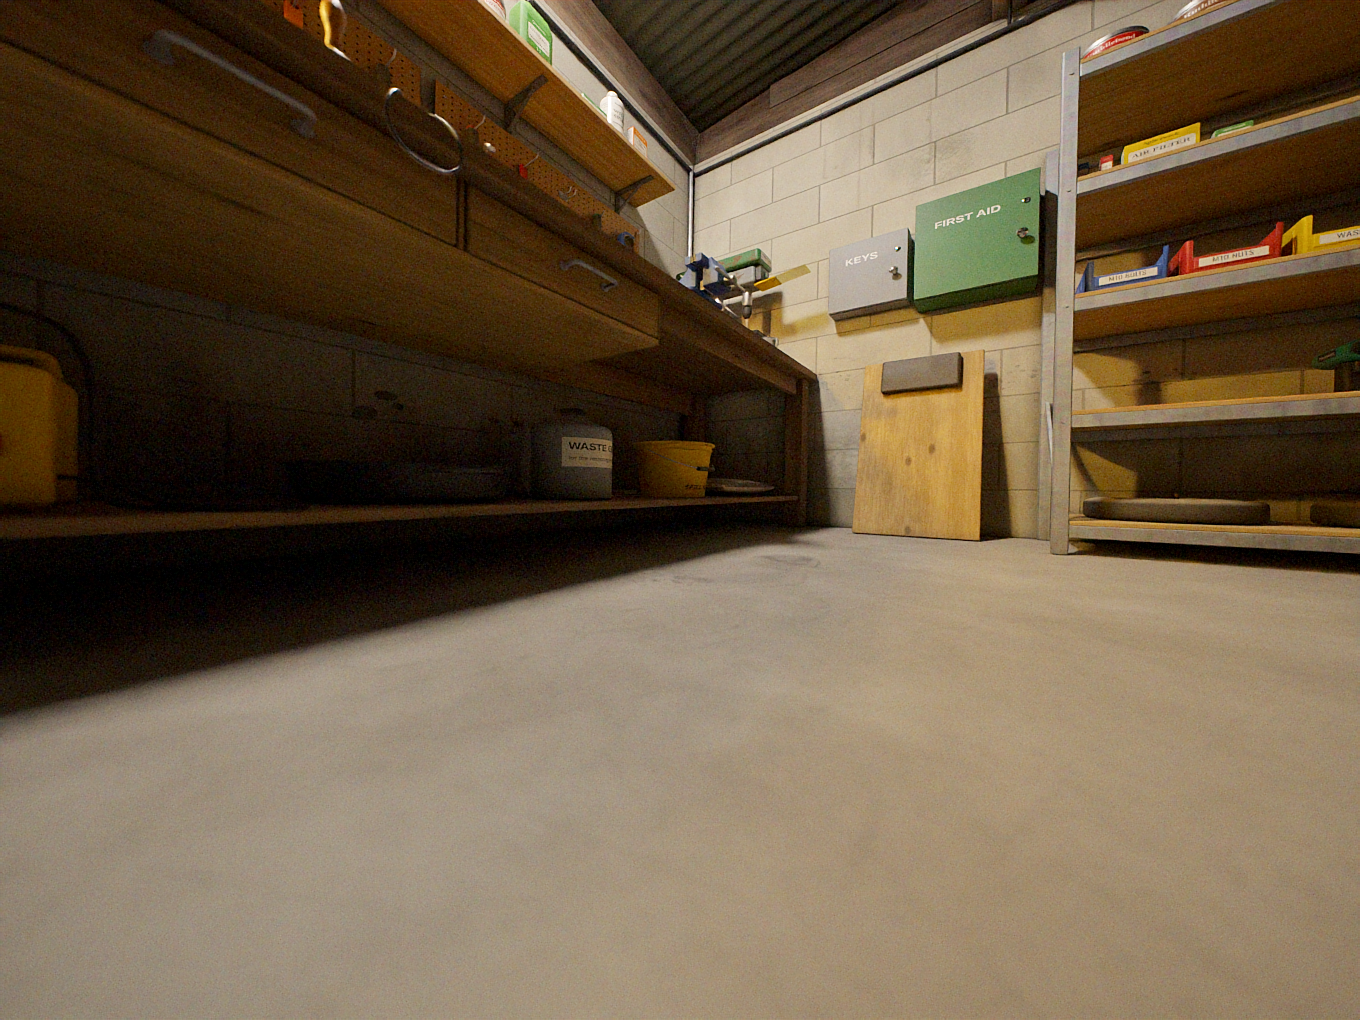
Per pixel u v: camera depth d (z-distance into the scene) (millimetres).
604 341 1074
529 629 519
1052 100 1527
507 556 1054
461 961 156
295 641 472
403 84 1180
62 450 639
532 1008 143
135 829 215
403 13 1171
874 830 218
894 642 487
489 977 151
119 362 820
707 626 537
